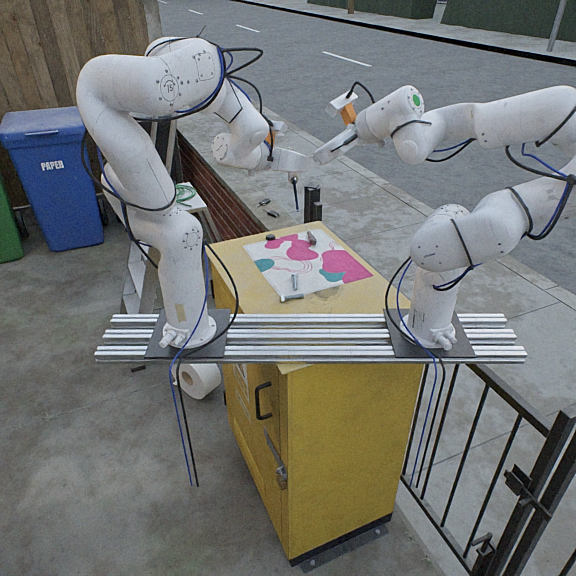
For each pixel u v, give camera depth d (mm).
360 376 1222
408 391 1350
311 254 1505
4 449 2040
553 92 815
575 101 802
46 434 2099
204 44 801
